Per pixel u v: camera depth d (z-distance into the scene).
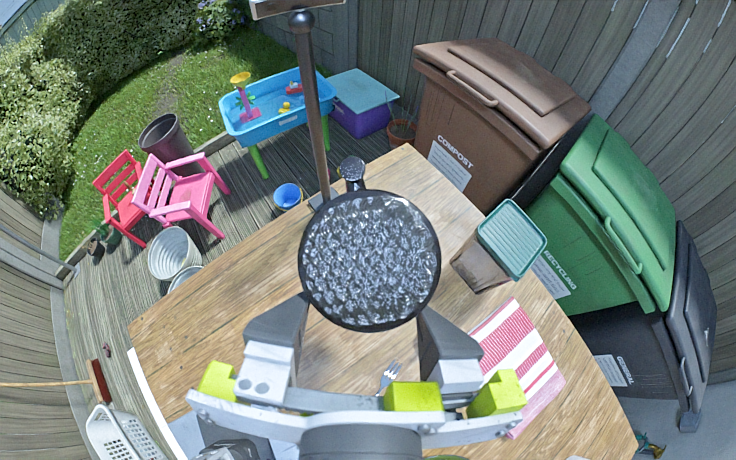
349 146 1.733
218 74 2.234
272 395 0.090
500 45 0.665
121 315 1.172
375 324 0.143
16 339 0.474
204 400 0.082
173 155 1.229
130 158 1.163
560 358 0.373
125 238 1.411
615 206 0.392
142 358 0.358
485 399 0.099
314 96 0.265
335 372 0.378
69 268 1.174
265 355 0.104
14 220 0.738
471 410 0.107
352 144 1.744
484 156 0.711
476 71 0.567
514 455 0.297
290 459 0.299
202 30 2.394
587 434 0.288
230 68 2.317
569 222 0.531
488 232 0.338
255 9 0.147
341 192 0.521
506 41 0.786
